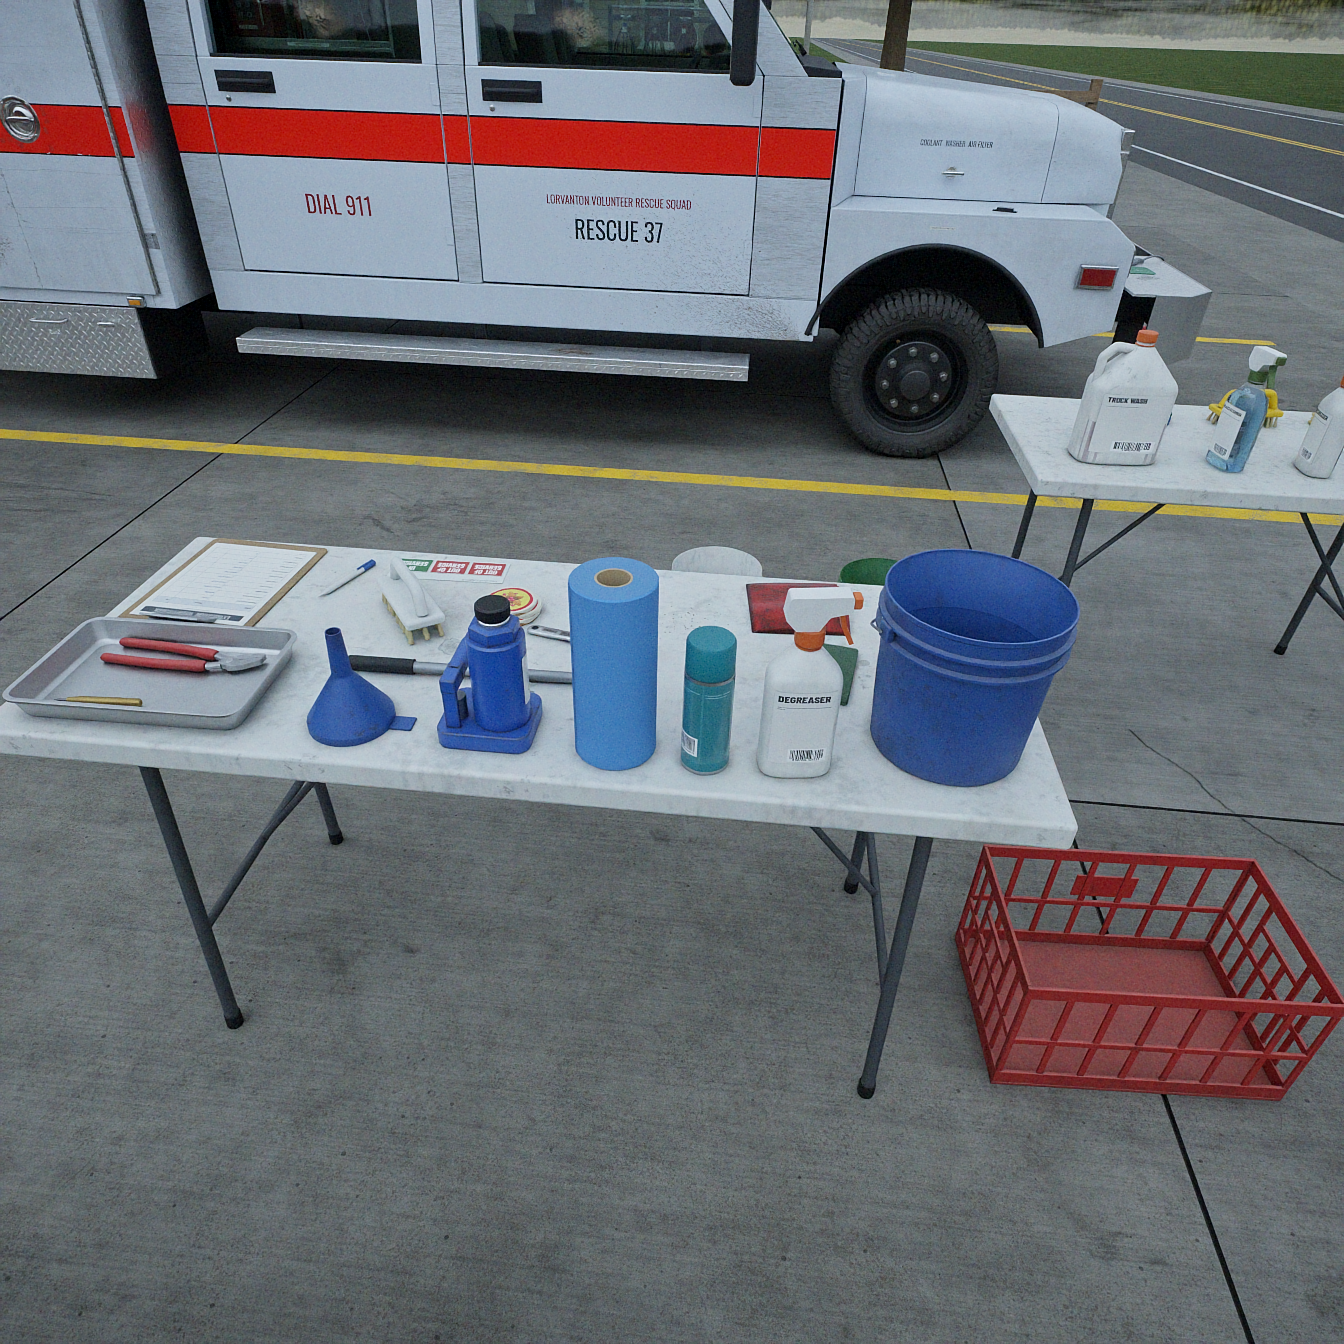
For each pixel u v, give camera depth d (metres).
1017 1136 1.593
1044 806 1.197
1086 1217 1.486
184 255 3.864
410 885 2.020
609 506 3.633
